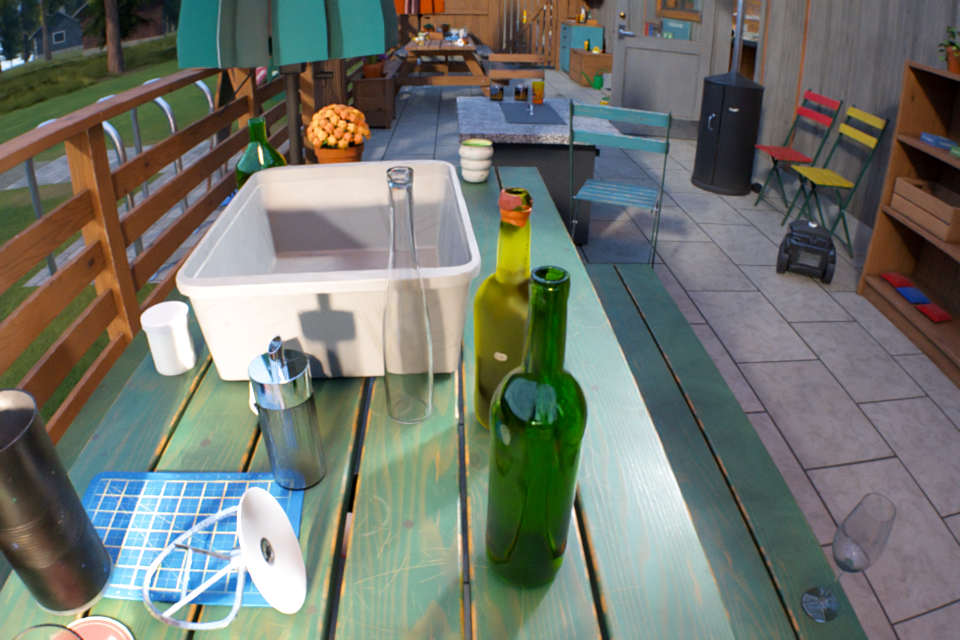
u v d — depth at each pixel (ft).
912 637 3.582
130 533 1.793
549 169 9.709
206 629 1.410
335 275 2.317
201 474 2.085
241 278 2.290
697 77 17.615
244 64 5.078
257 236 3.467
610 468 2.193
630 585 1.721
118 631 1.448
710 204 12.768
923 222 7.321
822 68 11.376
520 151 9.551
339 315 2.459
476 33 33.479
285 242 3.824
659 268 9.691
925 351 7.330
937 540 4.429
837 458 5.605
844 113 10.781
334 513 1.977
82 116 4.411
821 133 11.788
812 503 5.078
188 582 1.651
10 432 1.463
